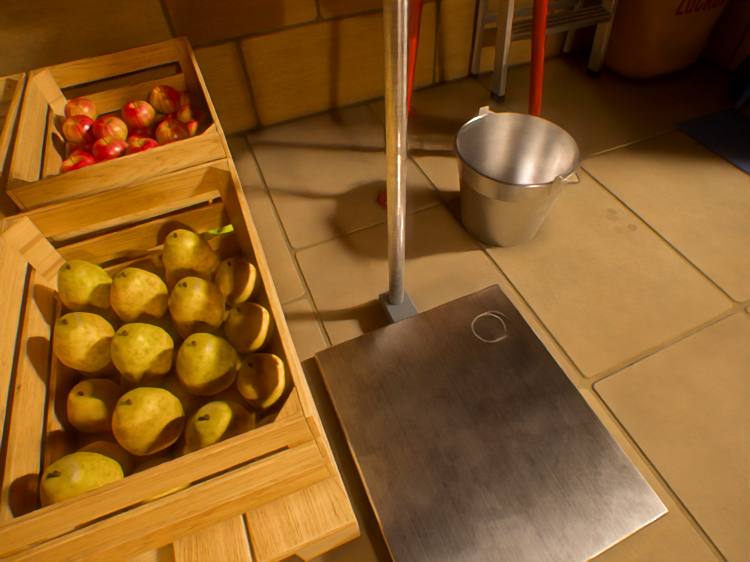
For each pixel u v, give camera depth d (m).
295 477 0.587
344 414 0.775
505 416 0.763
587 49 1.830
